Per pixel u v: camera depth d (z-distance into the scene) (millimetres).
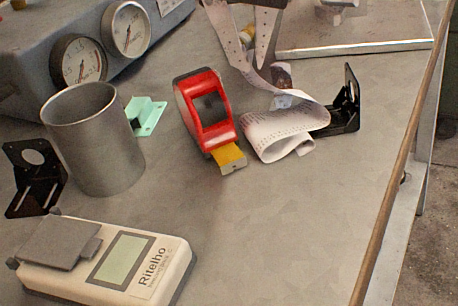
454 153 1619
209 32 665
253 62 574
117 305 305
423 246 1350
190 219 386
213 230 372
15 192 457
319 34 570
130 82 591
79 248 331
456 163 1581
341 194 377
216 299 322
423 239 1369
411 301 1226
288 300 312
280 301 312
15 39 491
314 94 496
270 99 503
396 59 521
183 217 389
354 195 374
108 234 348
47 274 329
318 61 548
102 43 559
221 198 399
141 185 431
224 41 389
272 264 337
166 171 440
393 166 392
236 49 395
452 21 1355
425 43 519
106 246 339
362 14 586
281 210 376
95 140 386
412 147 1681
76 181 453
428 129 1216
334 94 489
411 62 510
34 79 486
